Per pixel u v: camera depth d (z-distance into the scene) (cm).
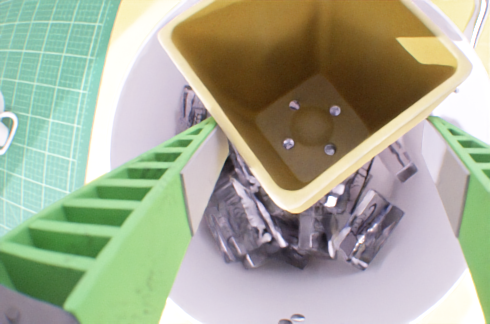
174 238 9.9
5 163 53.1
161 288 8.8
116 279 6.7
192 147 11.8
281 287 41.2
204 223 46.0
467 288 57.9
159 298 8.7
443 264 32.0
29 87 52.1
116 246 6.9
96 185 9.5
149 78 30.5
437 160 12.9
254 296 37.3
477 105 30.2
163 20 26.1
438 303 28.8
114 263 6.7
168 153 11.6
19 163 53.2
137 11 52.1
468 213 10.1
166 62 32.0
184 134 12.9
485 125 29.8
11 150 52.9
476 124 31.3
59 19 51.2
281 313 35.2
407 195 48.6
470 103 31.4
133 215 8.0
